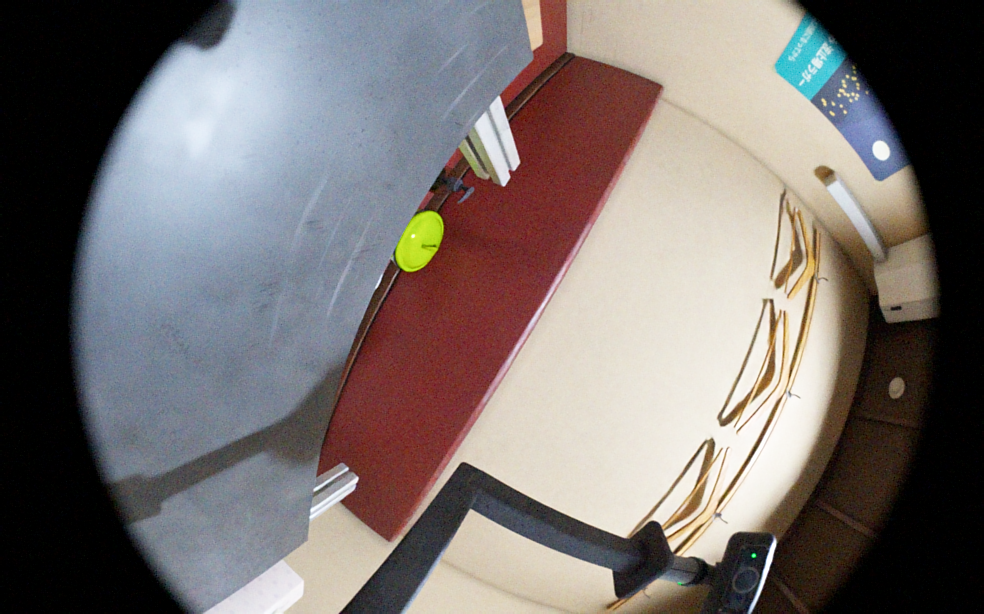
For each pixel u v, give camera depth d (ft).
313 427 0.557
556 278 1.927
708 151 2.004
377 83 0.251
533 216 1.988
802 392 1.600
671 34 1.156
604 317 2.095
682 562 0.400
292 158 0.226
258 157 0.179
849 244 1.306
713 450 1.797
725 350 1.872
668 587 1.618
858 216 0.863
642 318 2.040
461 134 0.500
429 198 2.091
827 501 0.959
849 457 0.961
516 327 1.938
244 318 0.272
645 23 1.192
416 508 1.982
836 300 1.523
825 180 1.119
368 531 2.002
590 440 2.024
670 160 2.081
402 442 2.013
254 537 0.362
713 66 1.214
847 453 1.033
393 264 2.155
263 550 0.403
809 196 1.543
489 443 2.159
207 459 0.225
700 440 1.838
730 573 0.266
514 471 2.102
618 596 0.369
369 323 2.150
